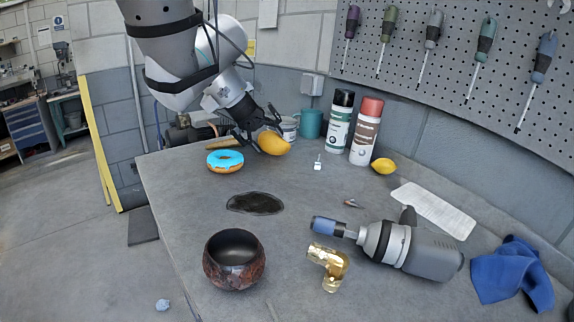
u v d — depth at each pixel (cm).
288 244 40.3
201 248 38.0
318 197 52.6
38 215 165.9
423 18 42.6
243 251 36.2
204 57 36.1
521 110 33.8
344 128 68.6
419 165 59.4
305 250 39.5
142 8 21.5
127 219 173.9
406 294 33.0
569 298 30.0
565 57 22.4
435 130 54.0
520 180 39.6
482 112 41.2
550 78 26.5
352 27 55.3
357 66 63.8
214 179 55.7
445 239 33.1
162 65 31.1
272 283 33.7
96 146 140.5
